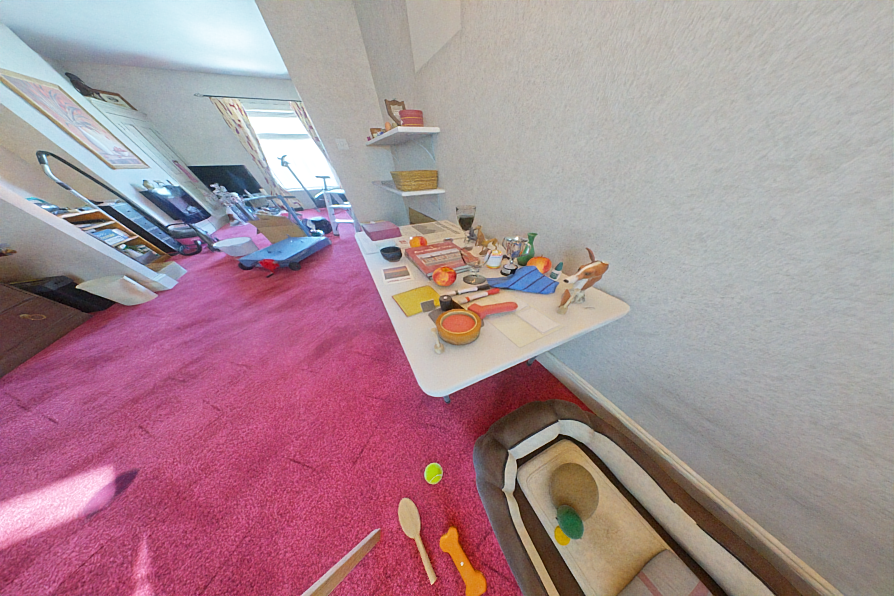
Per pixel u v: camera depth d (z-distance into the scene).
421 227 1.172
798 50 0.250
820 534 0.427
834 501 0.389
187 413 0.927
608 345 0.686
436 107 0.942
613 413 0.777
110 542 0.612
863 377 0.307
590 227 0.566
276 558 0.579
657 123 0.376
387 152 1.801
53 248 1.425
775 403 0.401
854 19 0.221
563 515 0.520
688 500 0.555
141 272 1.729
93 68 2.827
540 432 0.686
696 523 0.518
